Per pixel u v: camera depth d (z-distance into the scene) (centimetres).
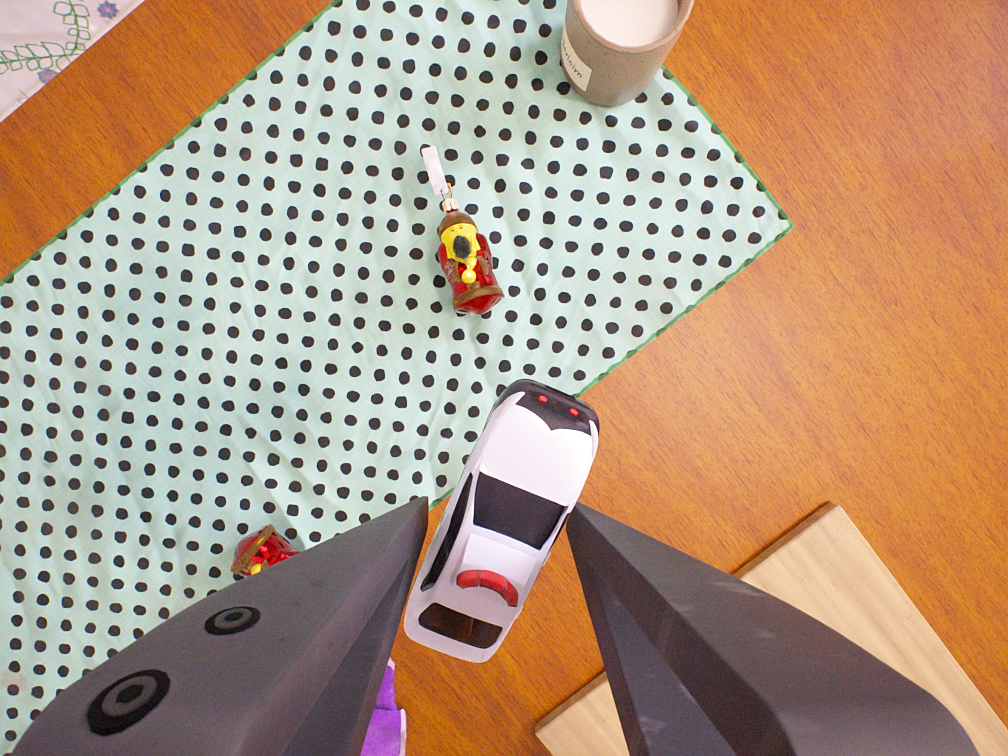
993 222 41.9
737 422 42.8
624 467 42.9
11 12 34.3
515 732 44.6
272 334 41.5
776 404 42.7
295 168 40.5
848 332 42.4
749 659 5.2
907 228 41.8
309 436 42.2
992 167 41.5
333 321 41.5
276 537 40.3
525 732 44.6
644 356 42.2
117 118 40.0
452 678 44.1
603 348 42.0
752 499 43.3
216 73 39.9
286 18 39.7
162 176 40.3
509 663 44.1
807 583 42.5
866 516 43.6
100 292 41.0
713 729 7.4
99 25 38.7
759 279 41.9
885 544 43.9
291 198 40.6
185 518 42.5
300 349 41.6
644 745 7.2
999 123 41.3
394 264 41.2
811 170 41.3
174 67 39.8
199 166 40.3
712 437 42.9
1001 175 41.6
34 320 41.0
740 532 43.5
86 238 40.6
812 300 42.1
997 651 44.8
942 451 43.3
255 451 42.2
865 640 43.0
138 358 41.4
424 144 40.5
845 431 43.0
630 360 42.2
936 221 41.8
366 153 40.5
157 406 41.7
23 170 40.2
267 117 40.1
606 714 43.1
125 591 42.9
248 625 5.4
